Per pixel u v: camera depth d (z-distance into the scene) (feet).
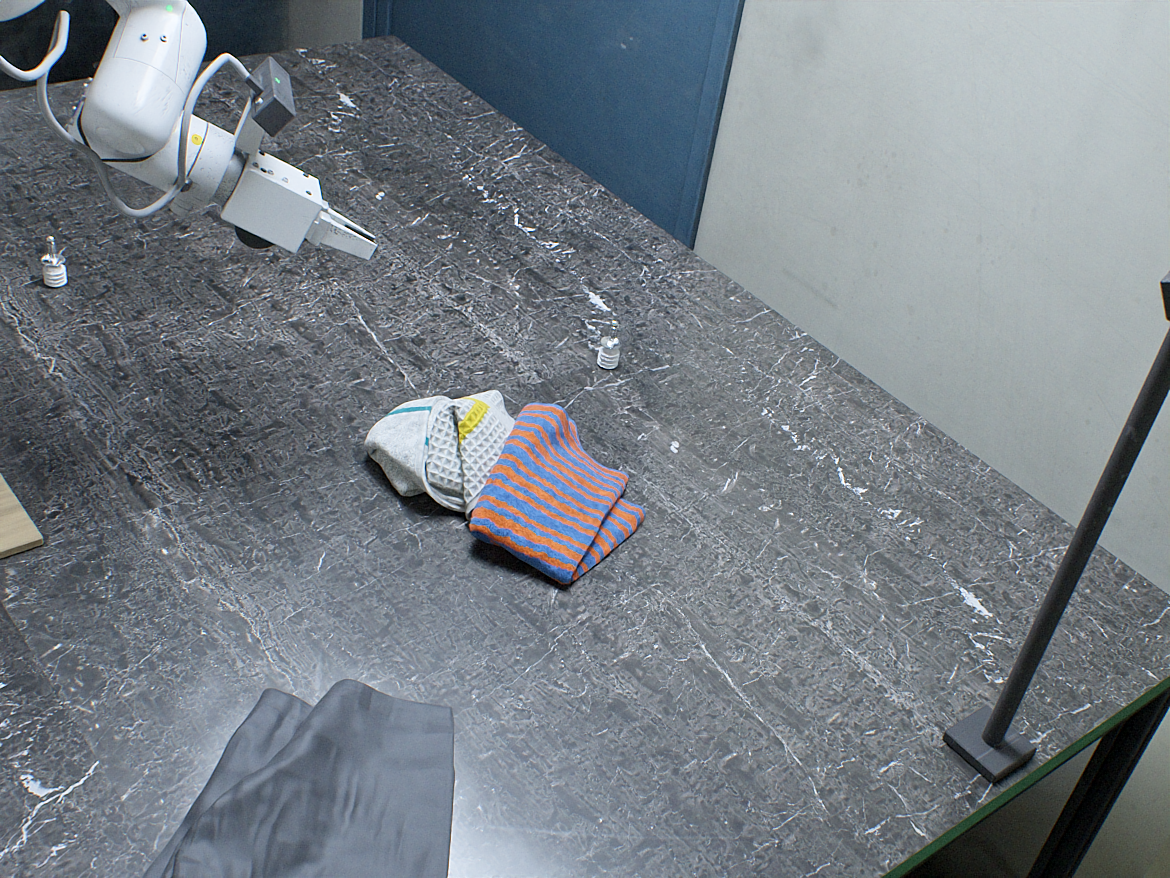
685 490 4.818
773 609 4.408
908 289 5.928
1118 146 4.966
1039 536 4.908
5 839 3.365
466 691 3.951
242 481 4.515
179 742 3.665
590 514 4.494
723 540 4.637
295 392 4.929
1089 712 4.254
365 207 6.038
